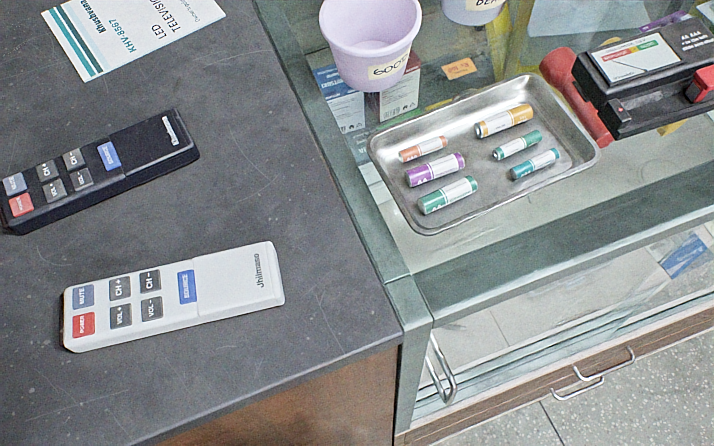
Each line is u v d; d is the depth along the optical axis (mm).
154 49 576
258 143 521
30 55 580
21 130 539
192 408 417
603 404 1291
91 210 497
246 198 495
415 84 812
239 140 523
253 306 433
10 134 537
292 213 486
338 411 612
